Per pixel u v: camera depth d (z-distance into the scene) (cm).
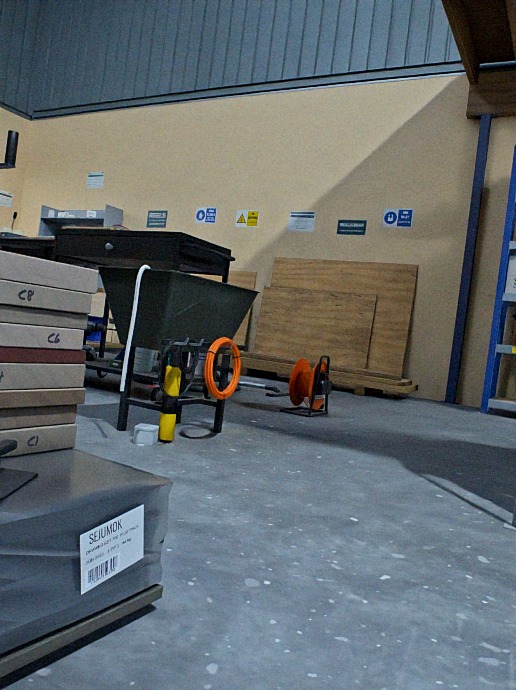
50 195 765.2
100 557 67.4
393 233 535.7
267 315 587.8
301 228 582.1
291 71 594.7
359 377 463.7
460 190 507.2
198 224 644.7
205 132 644.8
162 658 68.6
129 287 186.5
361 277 546.7
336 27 572.6
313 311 563.9
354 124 558.3
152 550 77.7
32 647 60.8
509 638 83.9
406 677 70.7
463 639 82.1
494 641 82.5
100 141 724.0
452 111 512.8
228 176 627.5
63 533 64.5
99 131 725.6
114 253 294.5
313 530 122.5
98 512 69.0
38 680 61.3
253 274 606.2
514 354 469.1
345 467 188.7
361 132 554.5
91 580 66.5
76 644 69.1
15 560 58.3
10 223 783.1
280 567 100.6
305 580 96.4
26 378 79.5
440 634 82.9
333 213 565.8
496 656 78.2
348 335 543.5
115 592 73.0
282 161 595.6
